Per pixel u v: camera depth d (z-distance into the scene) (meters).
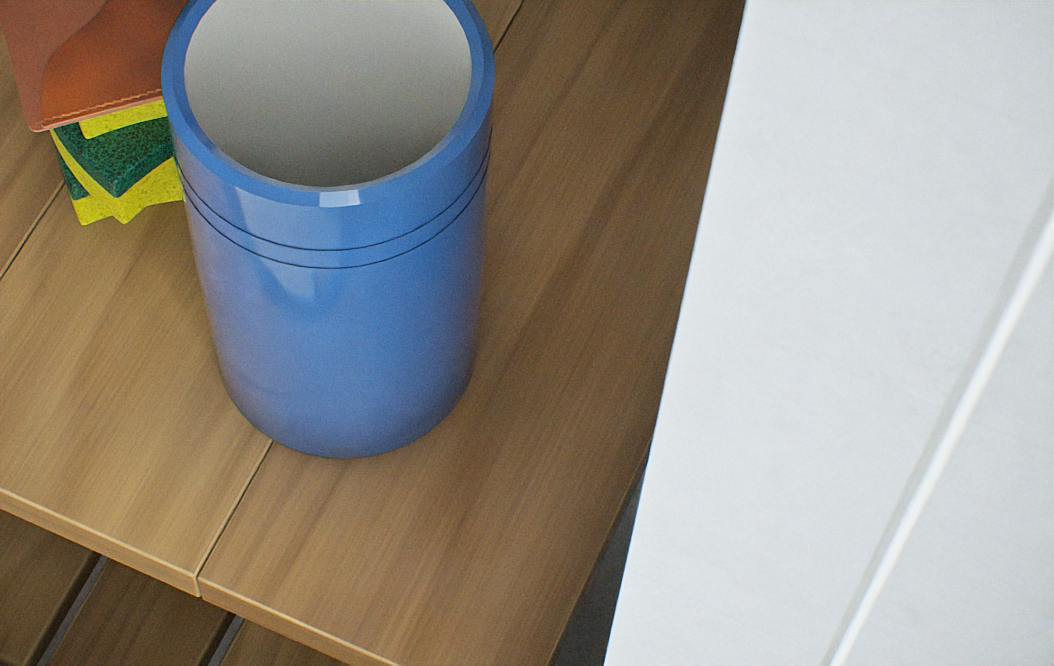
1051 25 0.221
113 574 1.116
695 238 0.779
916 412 0.298
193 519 0.711
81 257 0.763
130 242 0.767
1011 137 0.239
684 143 0.801
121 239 0.768
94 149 0.723
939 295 0.272
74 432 0.727
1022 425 0.289
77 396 0.734
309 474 0.722
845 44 0.238
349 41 0.660
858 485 0.324
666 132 0.803
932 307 0.275
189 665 1.092
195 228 0.631
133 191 0.729
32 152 0.786
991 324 0.164
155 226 0.772
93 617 1.103
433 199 0.595
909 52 0.235
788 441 0.321
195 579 0.704
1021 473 0.300
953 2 0.225
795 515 0.341
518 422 0.736
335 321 0.634
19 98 0.799
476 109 0.594
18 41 0.709
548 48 0.822
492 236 0.775
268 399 0.695
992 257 0.260
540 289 0.764
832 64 0.242
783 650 0.389
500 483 0.723
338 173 0.726
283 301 0.627
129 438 0.726
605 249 0.774
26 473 0.718
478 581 0.704
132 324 0.750
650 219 0.782
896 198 0.258
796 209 0.269
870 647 0.371
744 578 0.370
